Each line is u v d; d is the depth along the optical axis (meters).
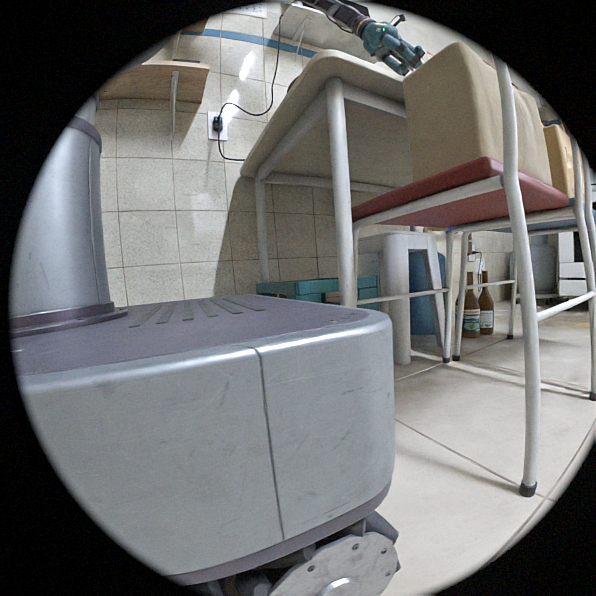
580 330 1.039
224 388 0.117
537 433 0.303
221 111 0.937
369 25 0.707
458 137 0.395
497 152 0.381
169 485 0.108
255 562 0.131
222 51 0.986
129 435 0.100
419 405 0.603
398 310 0.868
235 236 1.089
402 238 0.873
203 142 0.998
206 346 0.127
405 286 0.877
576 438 0.390
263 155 0.895
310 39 1.133
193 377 0.111
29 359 0.116
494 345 0.985
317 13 0.958
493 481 0.349
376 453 0.162
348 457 0.151
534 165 0.437
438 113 0.416
